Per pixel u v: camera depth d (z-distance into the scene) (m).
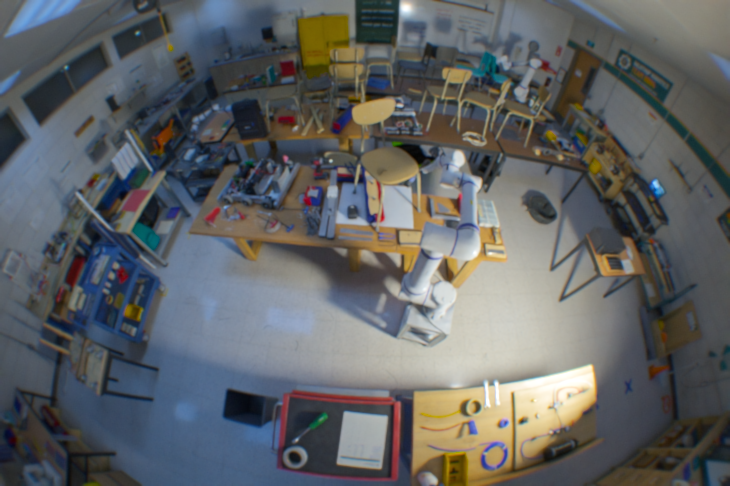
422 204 2.020
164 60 3.327
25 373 0.871
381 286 2.411
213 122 2.934
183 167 2.420
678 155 1.434
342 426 1.018
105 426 1.337
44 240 1.562
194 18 3.622
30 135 1.023
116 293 1.757
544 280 2.390
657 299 1.874
